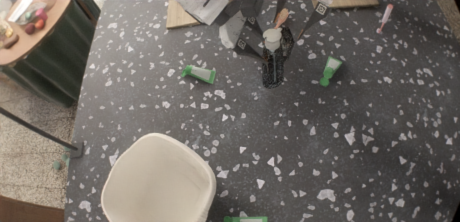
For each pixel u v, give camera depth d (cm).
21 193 185.4
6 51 151.0
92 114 101.3
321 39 98.0
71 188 89.4
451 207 62.8
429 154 72.7
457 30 180.0
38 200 180.3
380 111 82.4
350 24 98.9
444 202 64.6
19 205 104.9
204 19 48.9
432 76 83.4
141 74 105.1
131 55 110.4
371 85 86.8
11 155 203.7
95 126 98.7
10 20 167.9
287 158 81.8
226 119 90.8
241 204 78.3
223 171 83.6
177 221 78.7
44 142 202.1
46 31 147.1
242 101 92.6
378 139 78.7
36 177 189.4
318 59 94.6
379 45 92.8
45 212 123.5
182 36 109.8
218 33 107.2
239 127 88.8
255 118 89.2
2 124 222.2
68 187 89.7
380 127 80.2
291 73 94.0
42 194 182.0
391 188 71.5
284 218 74.4
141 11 121.4
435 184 68.2
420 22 94.1
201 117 92.7
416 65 86.6
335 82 89.7
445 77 82.1
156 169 87.0
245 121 89.4
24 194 184.5
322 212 73.1
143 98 100.1
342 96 87.1
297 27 102.1
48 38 148.6
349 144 80.0
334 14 102.2
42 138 204.3
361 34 96.1
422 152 73.6
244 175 81.9
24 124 68.4
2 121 223.9
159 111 96.5
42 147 200.5
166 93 99.2
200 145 88.5
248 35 104.2
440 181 68.0
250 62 98.7
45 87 175.0
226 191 80.8
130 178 80.3
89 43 184.7
